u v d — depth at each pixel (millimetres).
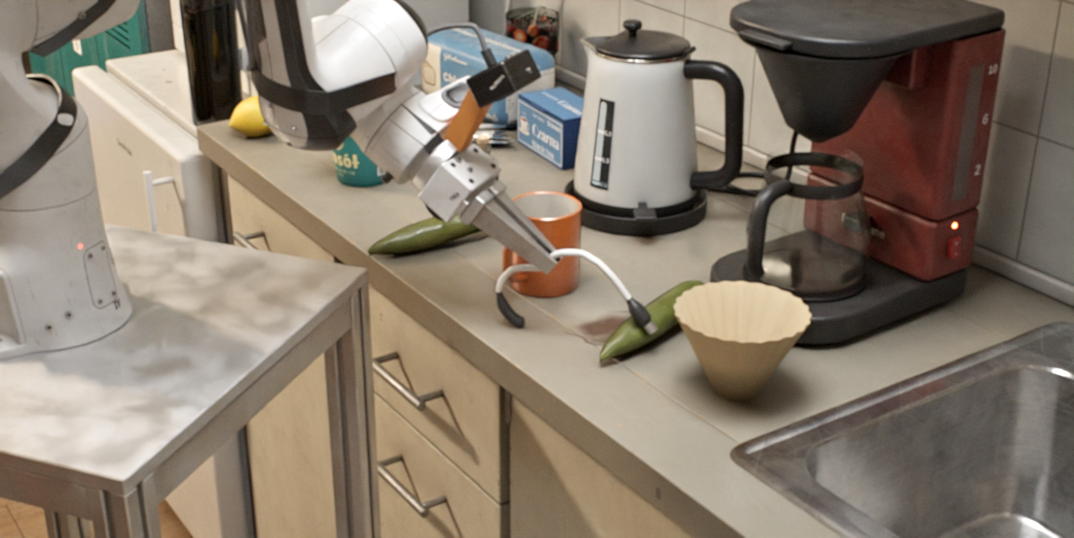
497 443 1515
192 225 2108
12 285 1285
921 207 1430
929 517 1369
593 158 1663
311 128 1265
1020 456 1403
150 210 2103
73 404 1226
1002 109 1516
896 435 1298
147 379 1267
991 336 1431
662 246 1635
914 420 1307
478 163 1407
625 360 1380
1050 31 1441
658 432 1257
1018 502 1420
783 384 1338
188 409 1219
